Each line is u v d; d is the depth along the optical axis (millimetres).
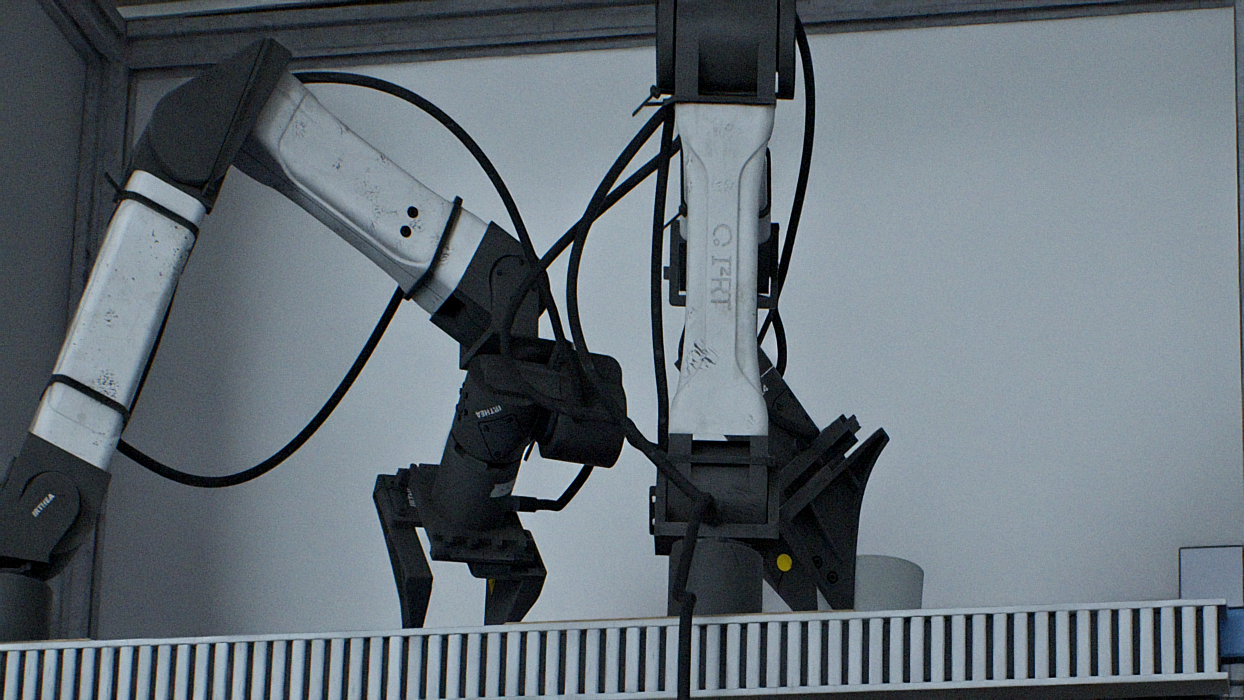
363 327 3195
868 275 3120
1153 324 3058
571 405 2256
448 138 3232
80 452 2234
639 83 3212
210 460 3187
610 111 3210
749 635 1962
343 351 3192
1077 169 3111
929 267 3111
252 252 3237
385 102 3254
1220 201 3078
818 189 3151
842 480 2364
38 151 3150
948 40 3168
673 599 2119
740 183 2136
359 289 3207
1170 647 1916
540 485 3122
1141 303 3066
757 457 2143
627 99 3210
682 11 2125
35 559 2195
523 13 3218
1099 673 1920
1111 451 3034
